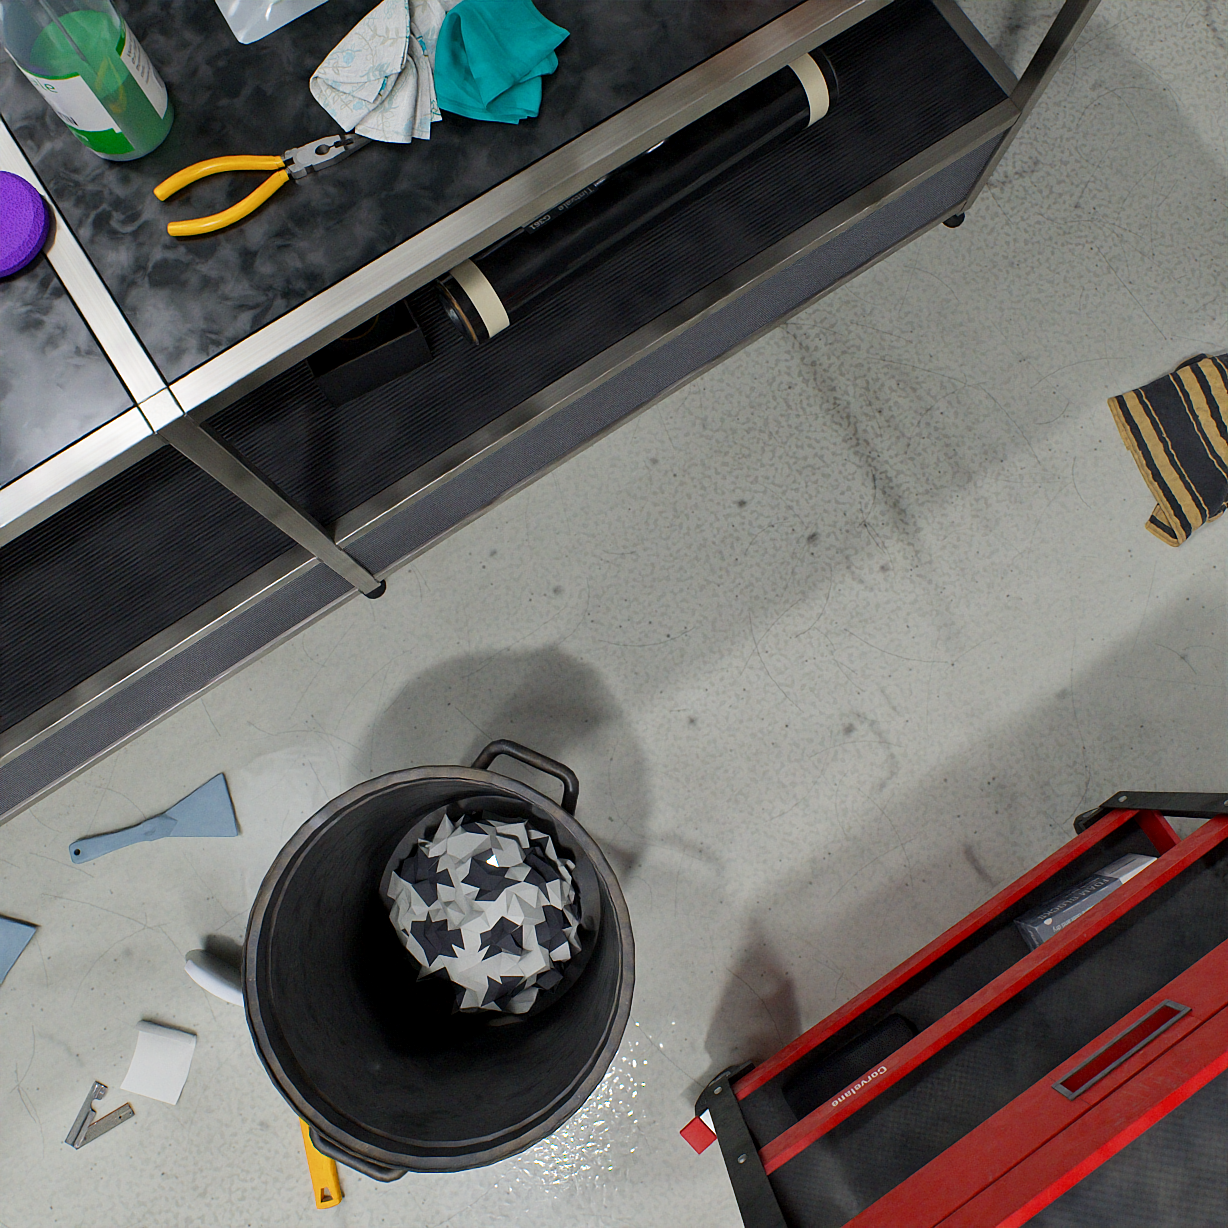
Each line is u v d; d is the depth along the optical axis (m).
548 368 1.413
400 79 0.901
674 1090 1.565
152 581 1.363
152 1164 1.545
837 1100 1.168
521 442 1.472
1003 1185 0.821
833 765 1.644
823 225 1.447
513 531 1.703
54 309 0.893
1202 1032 0.843
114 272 0.898
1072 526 1.707
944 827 1.629
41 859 1.617
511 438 1.415
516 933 1.478
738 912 1.607
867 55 1.490
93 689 1.340
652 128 0.923
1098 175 1.810
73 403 0.879
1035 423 1.736
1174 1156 0.835
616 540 1.701
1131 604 1.687
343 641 1.673
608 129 0.921
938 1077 1.189
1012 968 1.203
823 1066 1.407
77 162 0.915
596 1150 1.551
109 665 1.345
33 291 0.895
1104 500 1.715
